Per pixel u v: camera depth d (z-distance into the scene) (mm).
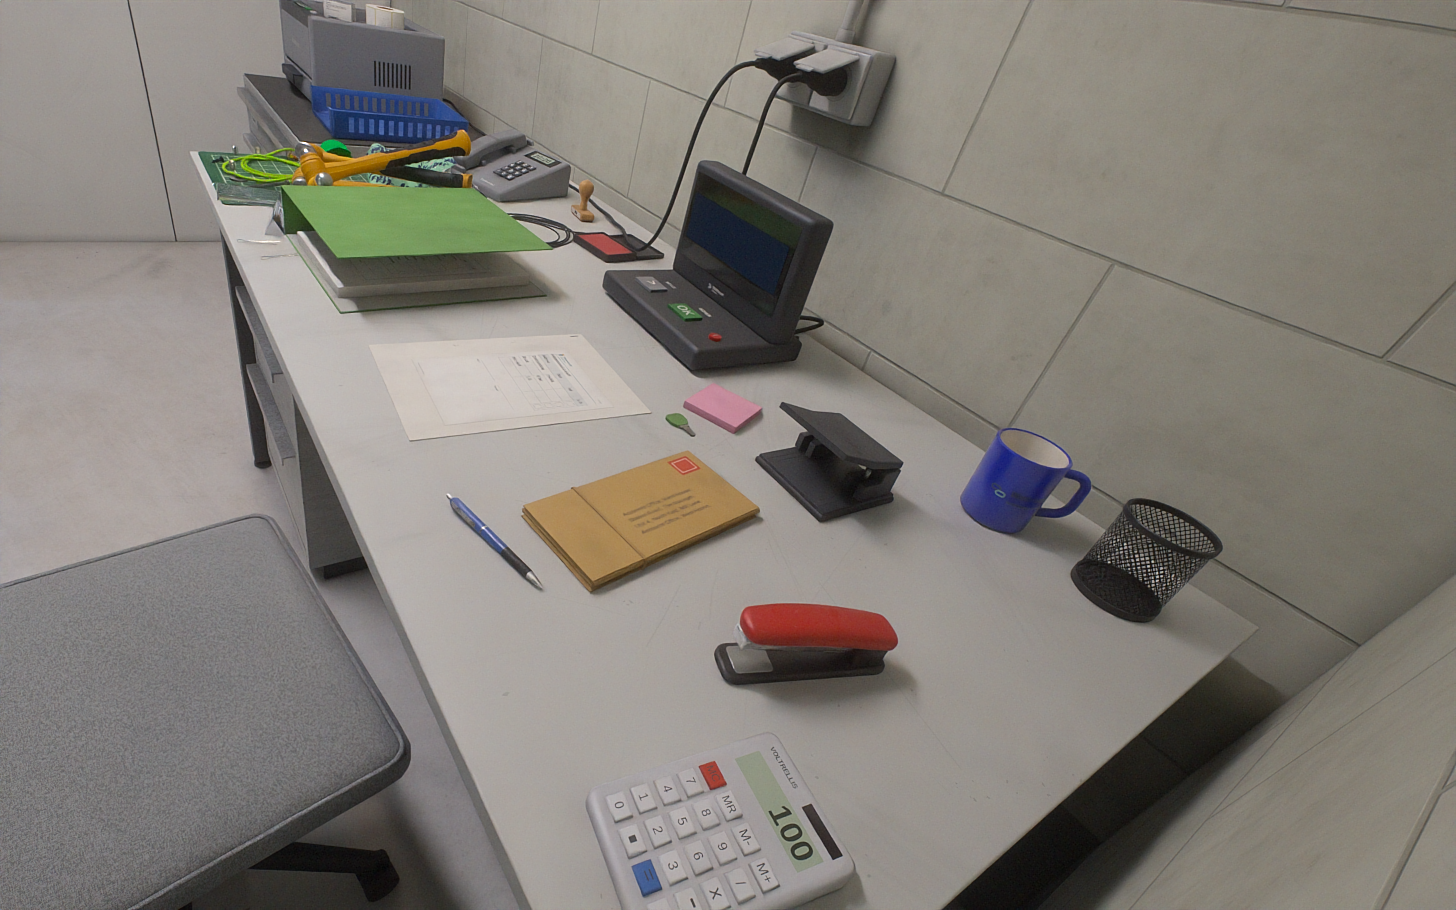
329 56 1791
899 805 478
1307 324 699
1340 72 654
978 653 615
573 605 572
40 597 793
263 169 1306
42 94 2254
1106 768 936
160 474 1643
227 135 2571
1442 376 636
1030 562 743
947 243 985
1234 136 719
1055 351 892
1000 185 912
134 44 2297
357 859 977
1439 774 243
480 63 2084
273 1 2418
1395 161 636
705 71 1317
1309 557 729
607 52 1558
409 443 708
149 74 2359
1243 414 751
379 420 730
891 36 1000
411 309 954
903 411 985
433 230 1000
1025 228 896
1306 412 711
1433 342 636
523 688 498
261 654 791
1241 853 352
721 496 713
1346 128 657
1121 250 814
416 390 788
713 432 839
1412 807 236
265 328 871
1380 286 656
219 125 2541
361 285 943
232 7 2371
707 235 1070
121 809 636
